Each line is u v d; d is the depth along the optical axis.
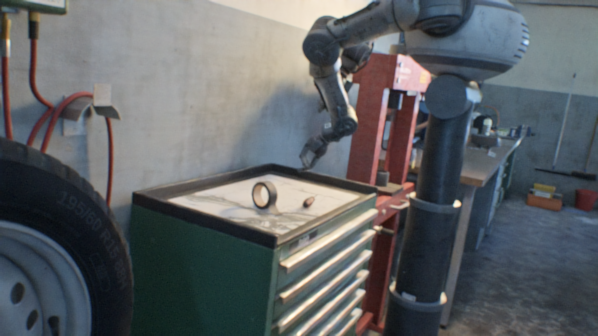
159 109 1.271
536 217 5.516
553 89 6.463
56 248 0.626
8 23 0.823
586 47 6.219
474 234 4.068
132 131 1.203
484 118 4.637
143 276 1.220
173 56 1.277
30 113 0.954
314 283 1.264
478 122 4.668
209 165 1.514
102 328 0.723
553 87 6.460
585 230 5.207
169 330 1.200
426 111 3.510
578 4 6.198
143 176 1.268
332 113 1.106
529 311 3.029
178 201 1.262
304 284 1.148
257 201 1.295
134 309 1.252
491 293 3.238
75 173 0.642
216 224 1.083
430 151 1.027
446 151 1.009
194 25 1.324
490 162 3.103
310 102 2.055
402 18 0.841
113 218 0.709
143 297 1.230
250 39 1.572
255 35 1.593
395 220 2.419
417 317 1.068
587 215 5.944
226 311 1.103
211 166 1.525
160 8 1.202
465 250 4.054
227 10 1.437
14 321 0.609
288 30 1.774
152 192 1.252
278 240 1.069
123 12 1.104
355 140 1.920
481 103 6.923
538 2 6.413
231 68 1.513
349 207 1.388
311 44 0.955
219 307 1.111
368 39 0.925
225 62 1.480
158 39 1.217
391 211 2.133
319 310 1.320
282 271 1.075
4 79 0.840
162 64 1.247
